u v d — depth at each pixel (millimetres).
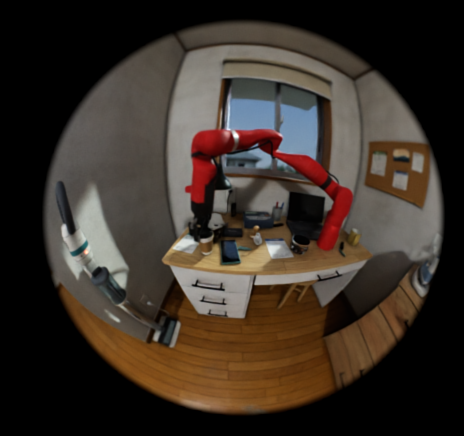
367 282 501
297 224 720
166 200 819
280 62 292
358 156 631
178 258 398
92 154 150
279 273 386
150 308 489
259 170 836
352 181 740
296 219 750
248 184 798
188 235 553
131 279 407
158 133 537
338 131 569
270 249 498
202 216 359
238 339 516
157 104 393
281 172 864
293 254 466
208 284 436
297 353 367
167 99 450
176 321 551
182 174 761
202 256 429
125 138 299
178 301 739
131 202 455
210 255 440
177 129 609
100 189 241
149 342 309
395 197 340
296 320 635
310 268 383
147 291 517
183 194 827
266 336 537
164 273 764
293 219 752
